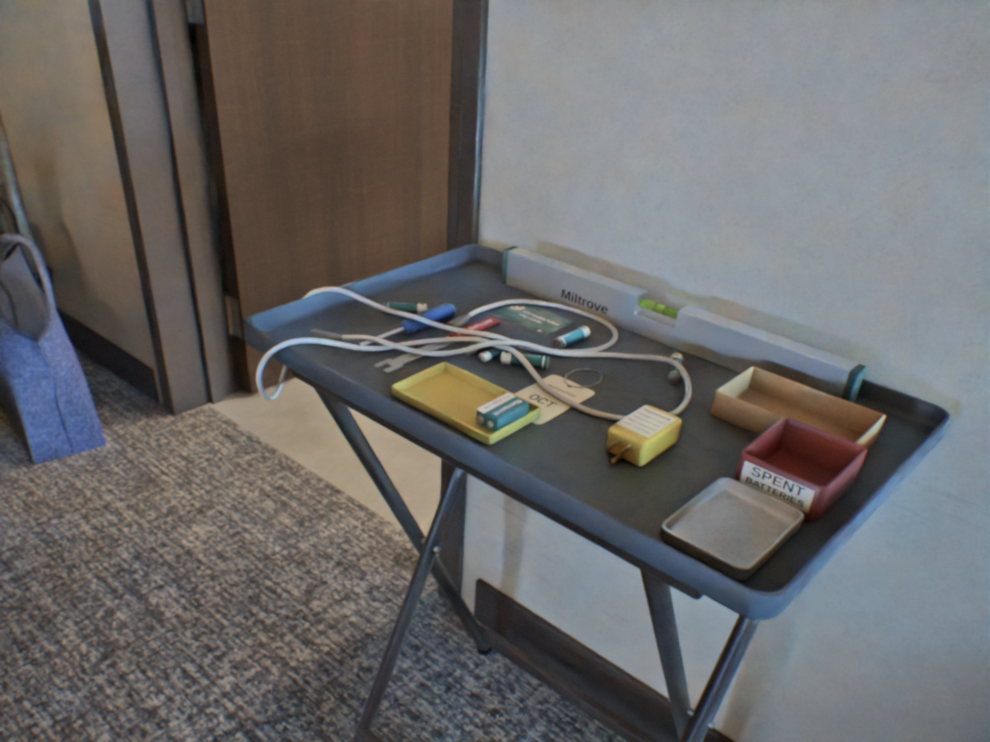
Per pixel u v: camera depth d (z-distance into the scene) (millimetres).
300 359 873
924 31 747
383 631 1541
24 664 1442
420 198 2373
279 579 1645
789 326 941
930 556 935
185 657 1470
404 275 1092
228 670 1450
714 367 931
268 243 2063
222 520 1791
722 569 637
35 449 1906
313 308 1002
